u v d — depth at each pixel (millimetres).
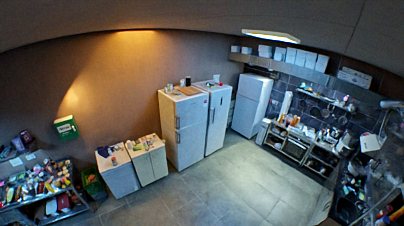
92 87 1909
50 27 656
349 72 1660
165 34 2320
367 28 320
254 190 2646
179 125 2396
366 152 1340
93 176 2078
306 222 1865
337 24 453
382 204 623
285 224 1918
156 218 2074
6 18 224
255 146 3903
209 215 2192
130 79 2274
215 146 3550
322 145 2588
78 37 1490
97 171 2385
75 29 1052
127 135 2646
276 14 637
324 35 814
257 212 2205
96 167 2416
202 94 2544
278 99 3762
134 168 2397
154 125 2977
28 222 1155
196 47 2842
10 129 1153
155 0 561
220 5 642
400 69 662
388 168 796
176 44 2539
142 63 2294
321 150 2887
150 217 2075
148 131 2936
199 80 3268
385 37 293
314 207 2102
